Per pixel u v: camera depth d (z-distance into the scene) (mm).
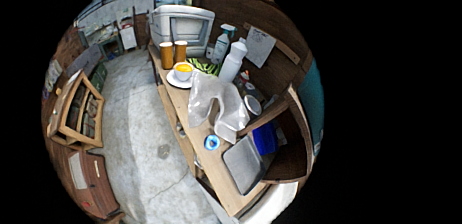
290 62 167
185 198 658
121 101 1273
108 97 1306
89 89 841
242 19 281
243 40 213
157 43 520
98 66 1295
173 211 549
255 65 406
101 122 1006
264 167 191
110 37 1543
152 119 1151
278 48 193
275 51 227
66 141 376
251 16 209
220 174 211
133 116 1150
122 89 1419
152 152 927
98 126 900
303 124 54
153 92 1401
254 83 473
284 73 234
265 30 203
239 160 229
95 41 1423
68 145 393
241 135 265
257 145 250
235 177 199
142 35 2457
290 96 82
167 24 291
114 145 899
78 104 610
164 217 484
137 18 1733
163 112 1218
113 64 2002
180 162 893
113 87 1447
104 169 649
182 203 619
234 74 342
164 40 373
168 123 1136
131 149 912
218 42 406
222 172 214
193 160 768
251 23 250
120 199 521
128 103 1261
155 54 574
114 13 1057
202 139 272
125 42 2064
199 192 702
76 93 599
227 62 315
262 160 223
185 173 827
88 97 870
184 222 451
